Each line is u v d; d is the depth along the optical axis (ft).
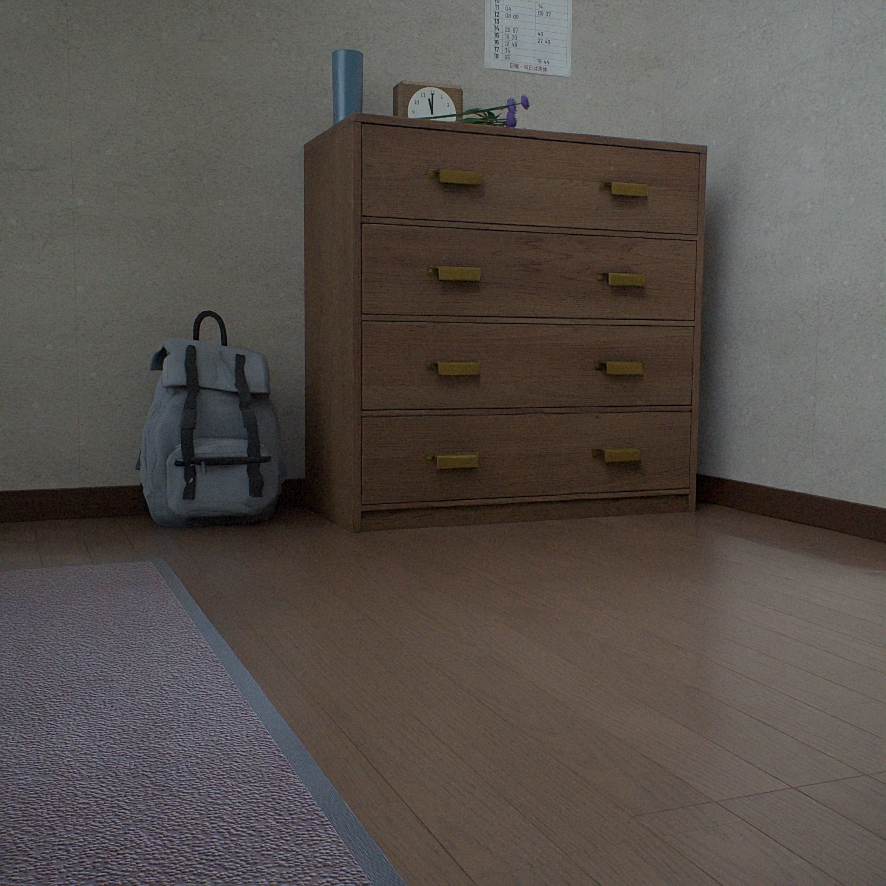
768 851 2.379
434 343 6.396
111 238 6.713
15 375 6.571
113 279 6.738
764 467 7.158
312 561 5.476
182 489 6.277
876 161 6.198
